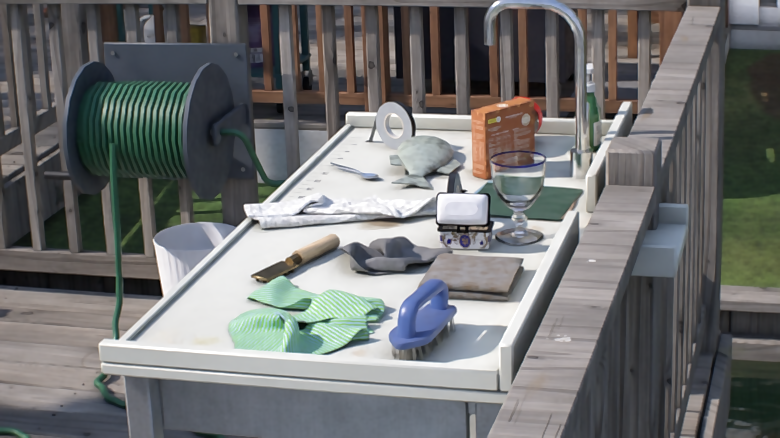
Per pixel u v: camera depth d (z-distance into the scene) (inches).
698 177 165.91
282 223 117.19
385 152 134.50
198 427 98.74
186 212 199.83
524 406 81.72
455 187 114.57
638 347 118.25
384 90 275.66
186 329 100.20
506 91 185.30
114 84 185.47
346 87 303.77
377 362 91.44
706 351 183.16
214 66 184.90
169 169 183.18
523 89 270.76
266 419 97.38
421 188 125.03
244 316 100.07
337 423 96.25
